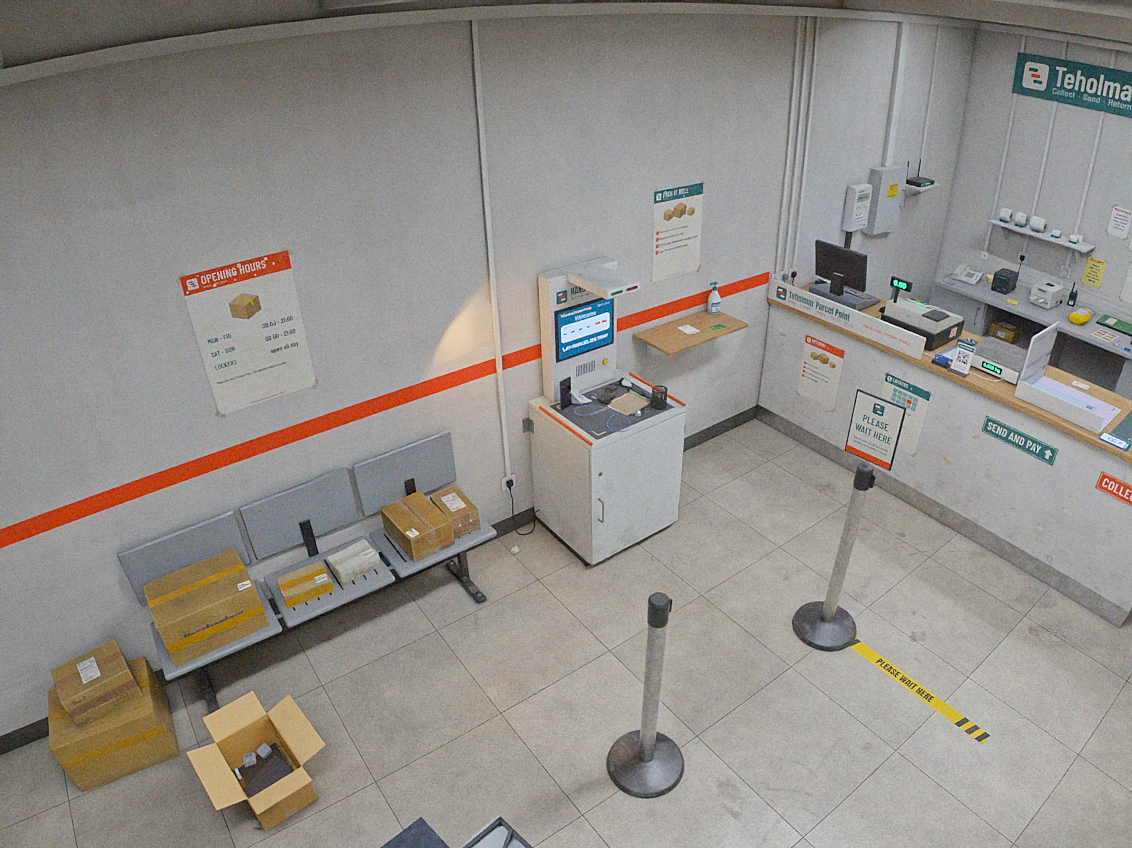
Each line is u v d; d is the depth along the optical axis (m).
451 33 2.701
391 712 3.088
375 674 3.270
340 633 3.488
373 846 2.554
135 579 2.852
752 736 2.923
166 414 2.700
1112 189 4.377
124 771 2.752
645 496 3.796
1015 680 3.044
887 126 4.567
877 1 3.670
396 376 3.249
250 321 2.747
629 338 4.008
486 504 3.916
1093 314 4.719
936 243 5.632
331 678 3.250
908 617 3.433
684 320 4.144
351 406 3.178
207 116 2.333
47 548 2.612
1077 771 2.602
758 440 4.841
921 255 5.558
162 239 2.424
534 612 3.586
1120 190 4.331
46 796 2.653
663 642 2.407
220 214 2.508
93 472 2.613
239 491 3.027
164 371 2.627
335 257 2.842
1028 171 4.855
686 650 3.343
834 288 4.429
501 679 3.236
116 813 2.617
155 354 2.580
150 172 2.303
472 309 3.332
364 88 2.609
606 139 3.347
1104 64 4.100
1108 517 3.149
